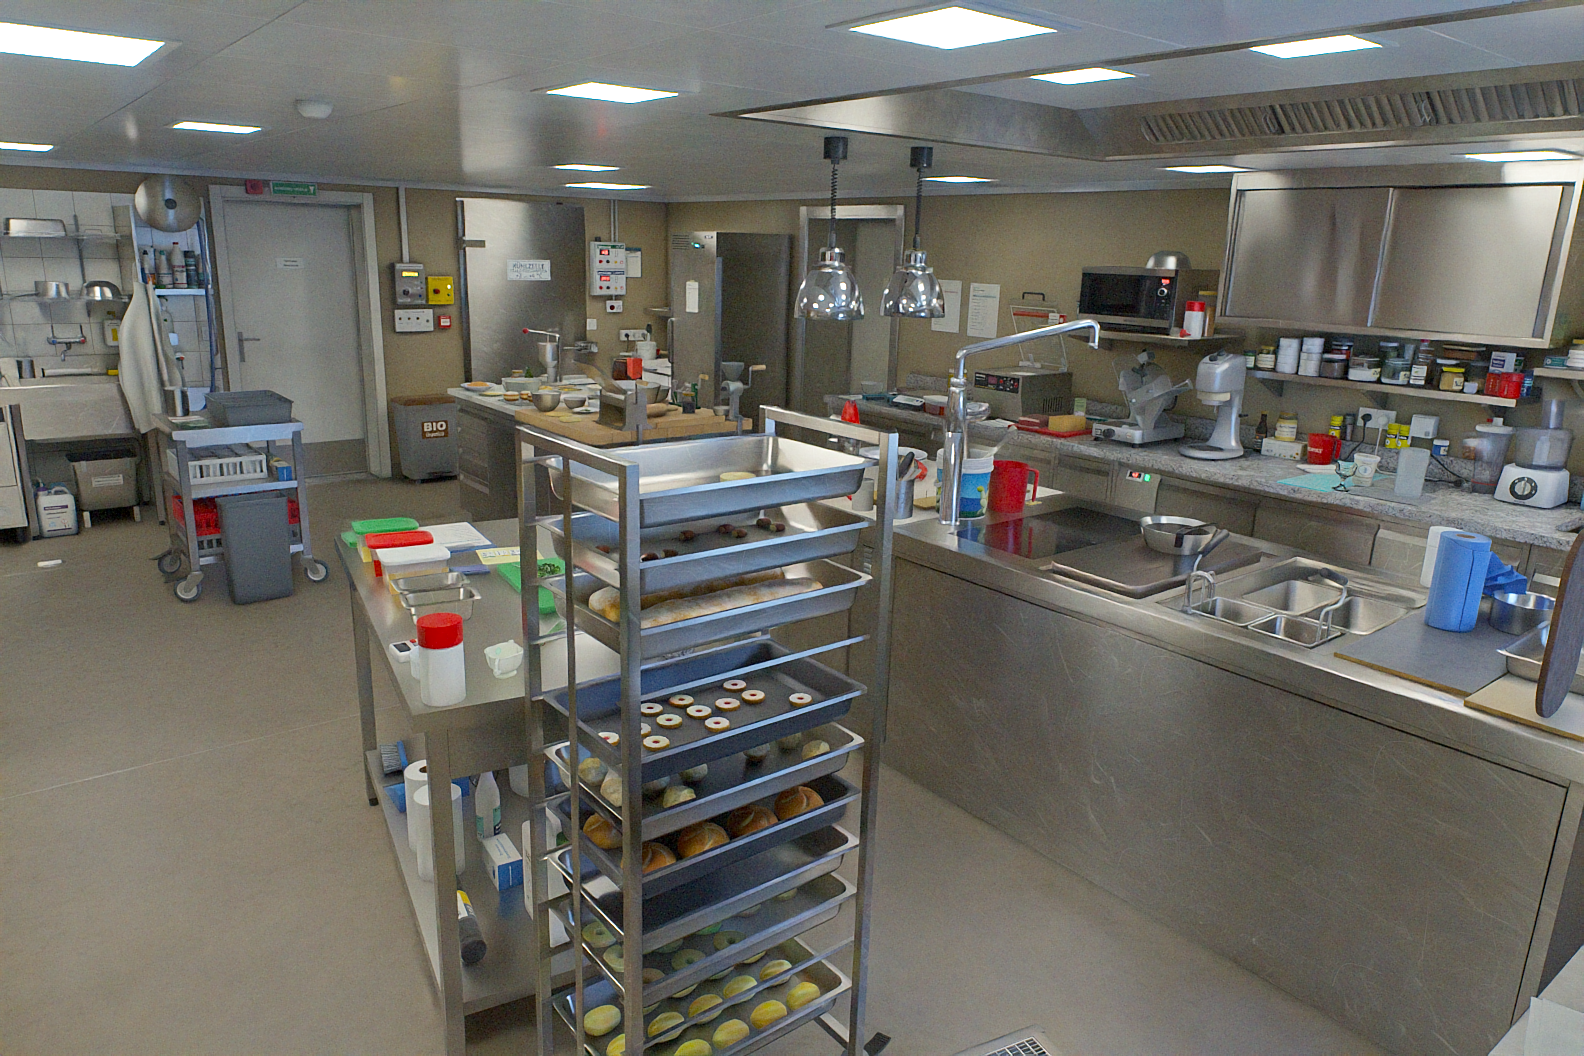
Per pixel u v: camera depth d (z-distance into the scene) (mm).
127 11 1946
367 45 2223
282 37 2160
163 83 2919
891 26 1857
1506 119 3190
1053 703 3067
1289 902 2570
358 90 2921
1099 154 4304
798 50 2136
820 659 3912
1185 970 2731
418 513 7010
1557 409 4199
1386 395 4690
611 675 2024
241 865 3063
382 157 5415
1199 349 5145
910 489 3579
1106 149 4285
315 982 2594
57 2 1885
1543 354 4211
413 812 2769
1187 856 2780
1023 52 2087
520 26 1977
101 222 6583
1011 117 3942
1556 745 2045
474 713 2079
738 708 2038
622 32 2005
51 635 4740
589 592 1928
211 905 2878
